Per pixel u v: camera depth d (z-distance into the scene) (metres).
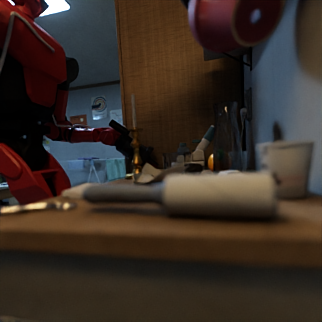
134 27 0.993
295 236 0.153
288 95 0.416
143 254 0.178
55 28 2.134
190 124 0.968
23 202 0.632
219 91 0.930
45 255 0.213
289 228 0.168
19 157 0.605
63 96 0.899
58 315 0.215
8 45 0.535
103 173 3.875
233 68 0.910
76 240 0.192
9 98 0.576
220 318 0.178
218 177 0.198
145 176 0.524
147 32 0.982
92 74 3.326
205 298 0.179
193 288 0.181
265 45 0.560
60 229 0.198
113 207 0.276
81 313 0.209
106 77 3.478
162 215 0.226
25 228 0.206
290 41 0.395
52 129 0.903
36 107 0.646
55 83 0.707
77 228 0.198
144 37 0.986
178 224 0.193
